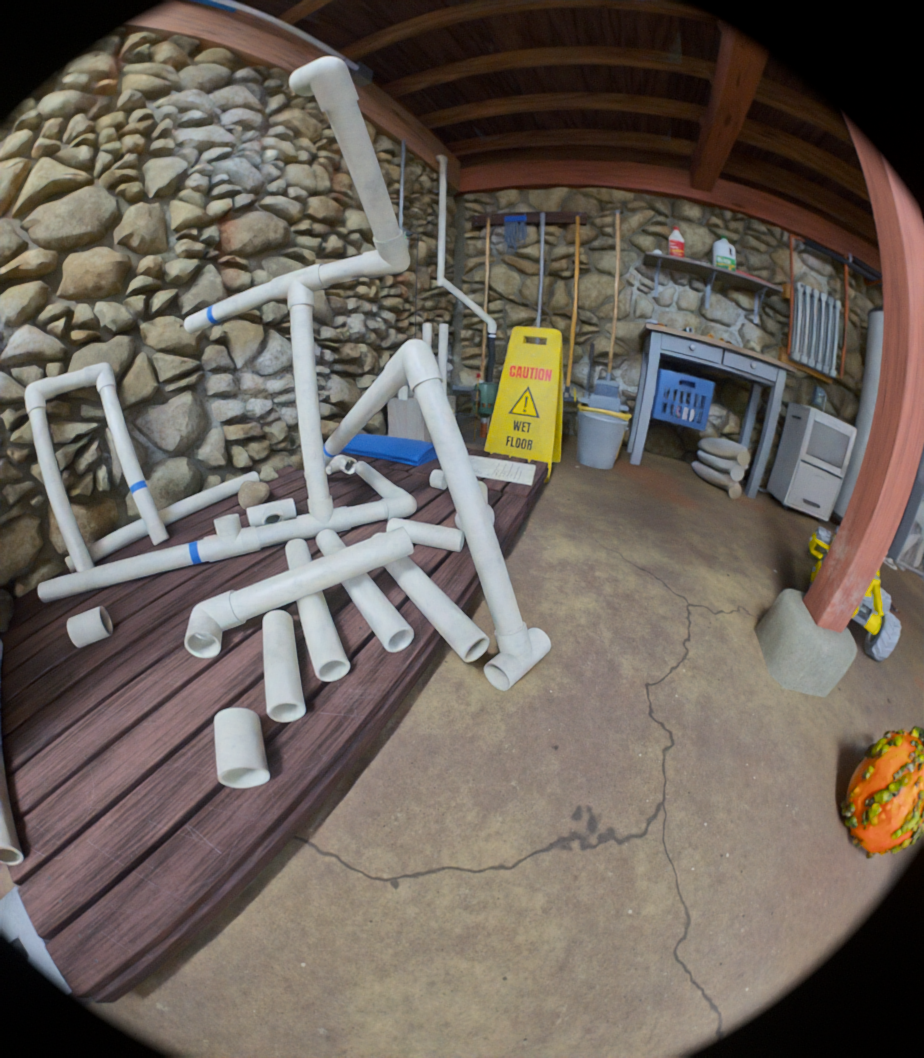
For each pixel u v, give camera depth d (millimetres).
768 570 705
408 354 440
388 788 322
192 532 671
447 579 556
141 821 164
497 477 1022
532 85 662
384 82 713
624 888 182
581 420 1467
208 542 547
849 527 286
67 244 302
